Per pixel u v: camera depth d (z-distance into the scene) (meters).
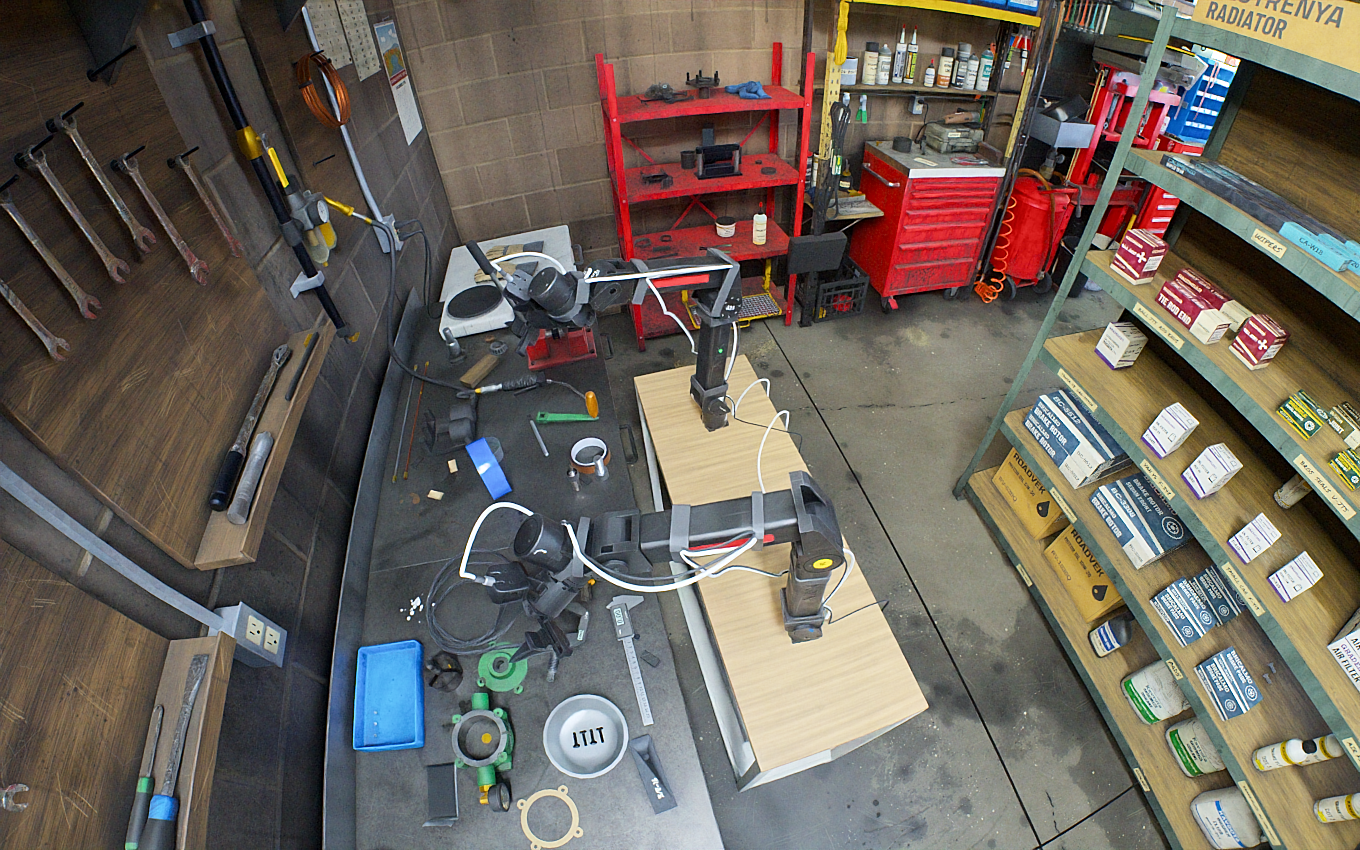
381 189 1.470
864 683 0.824
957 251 2.804
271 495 0.601
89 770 0.273
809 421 2.459
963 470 2.213
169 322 0.530
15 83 0.267
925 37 2.243
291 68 0.870
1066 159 2.985
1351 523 0.608
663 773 0.720
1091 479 1.487
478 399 1.345
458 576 0.983
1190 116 2.460
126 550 0.418
